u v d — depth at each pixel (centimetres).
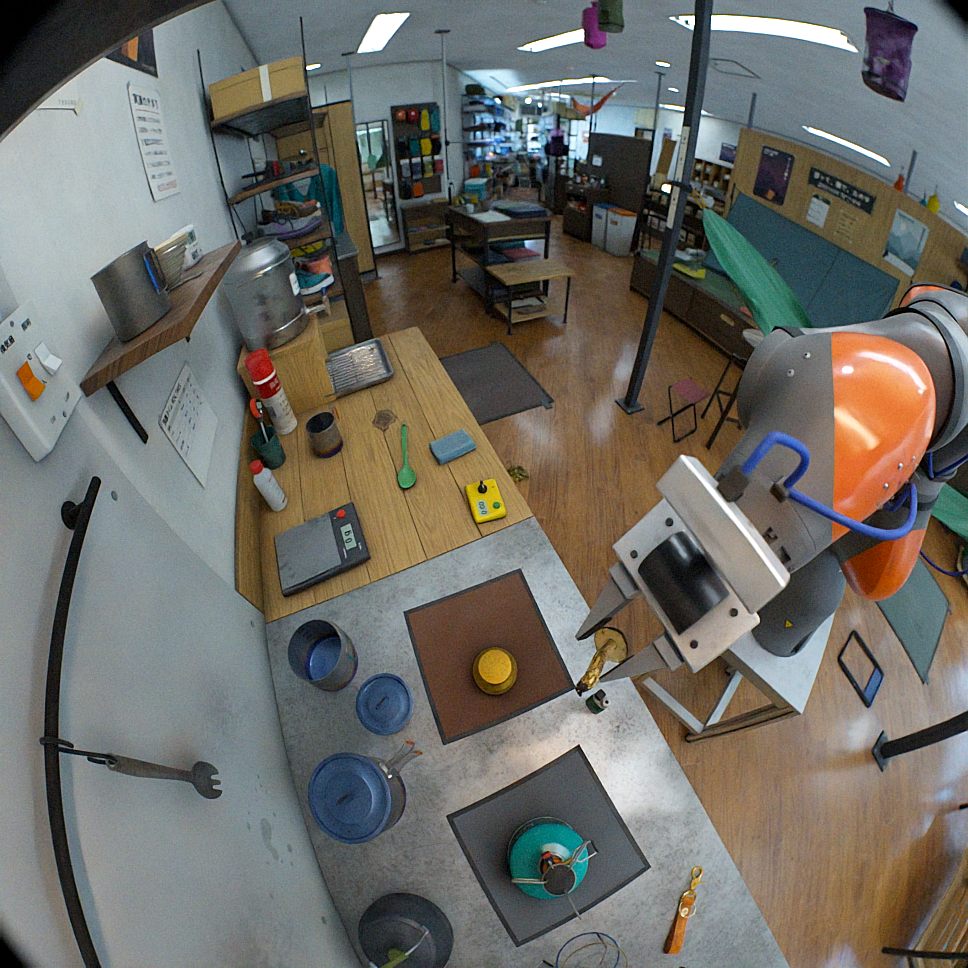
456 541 71.9
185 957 8.3
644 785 45.1
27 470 14.3
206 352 64.5
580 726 51.4
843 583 59.5
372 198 366.0
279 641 58.4
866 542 45.1
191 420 52.9
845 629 134.4
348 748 48.5
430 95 294.4
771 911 65.5
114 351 26.4
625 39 162.4
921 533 35.9
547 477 194.5
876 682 113.8
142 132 27.6
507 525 74.1
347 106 225.5
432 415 94.3
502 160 615.8
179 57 30.4
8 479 11.8
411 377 105.0
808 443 18.4
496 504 74.2
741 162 260.4
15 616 10.4
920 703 99.5
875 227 167.2
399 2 103.8
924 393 12.8
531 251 297.3
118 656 21.7
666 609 24.0
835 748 101.3
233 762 32.8
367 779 38.8
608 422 221.5
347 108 227.0
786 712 67.9
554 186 544.9
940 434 17.7
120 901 7.2
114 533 26.3
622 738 49.9
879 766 88.7
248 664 48.1
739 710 120.3
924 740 68.8
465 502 77.8
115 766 13.8
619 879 36.3
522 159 765.4
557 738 50.5
